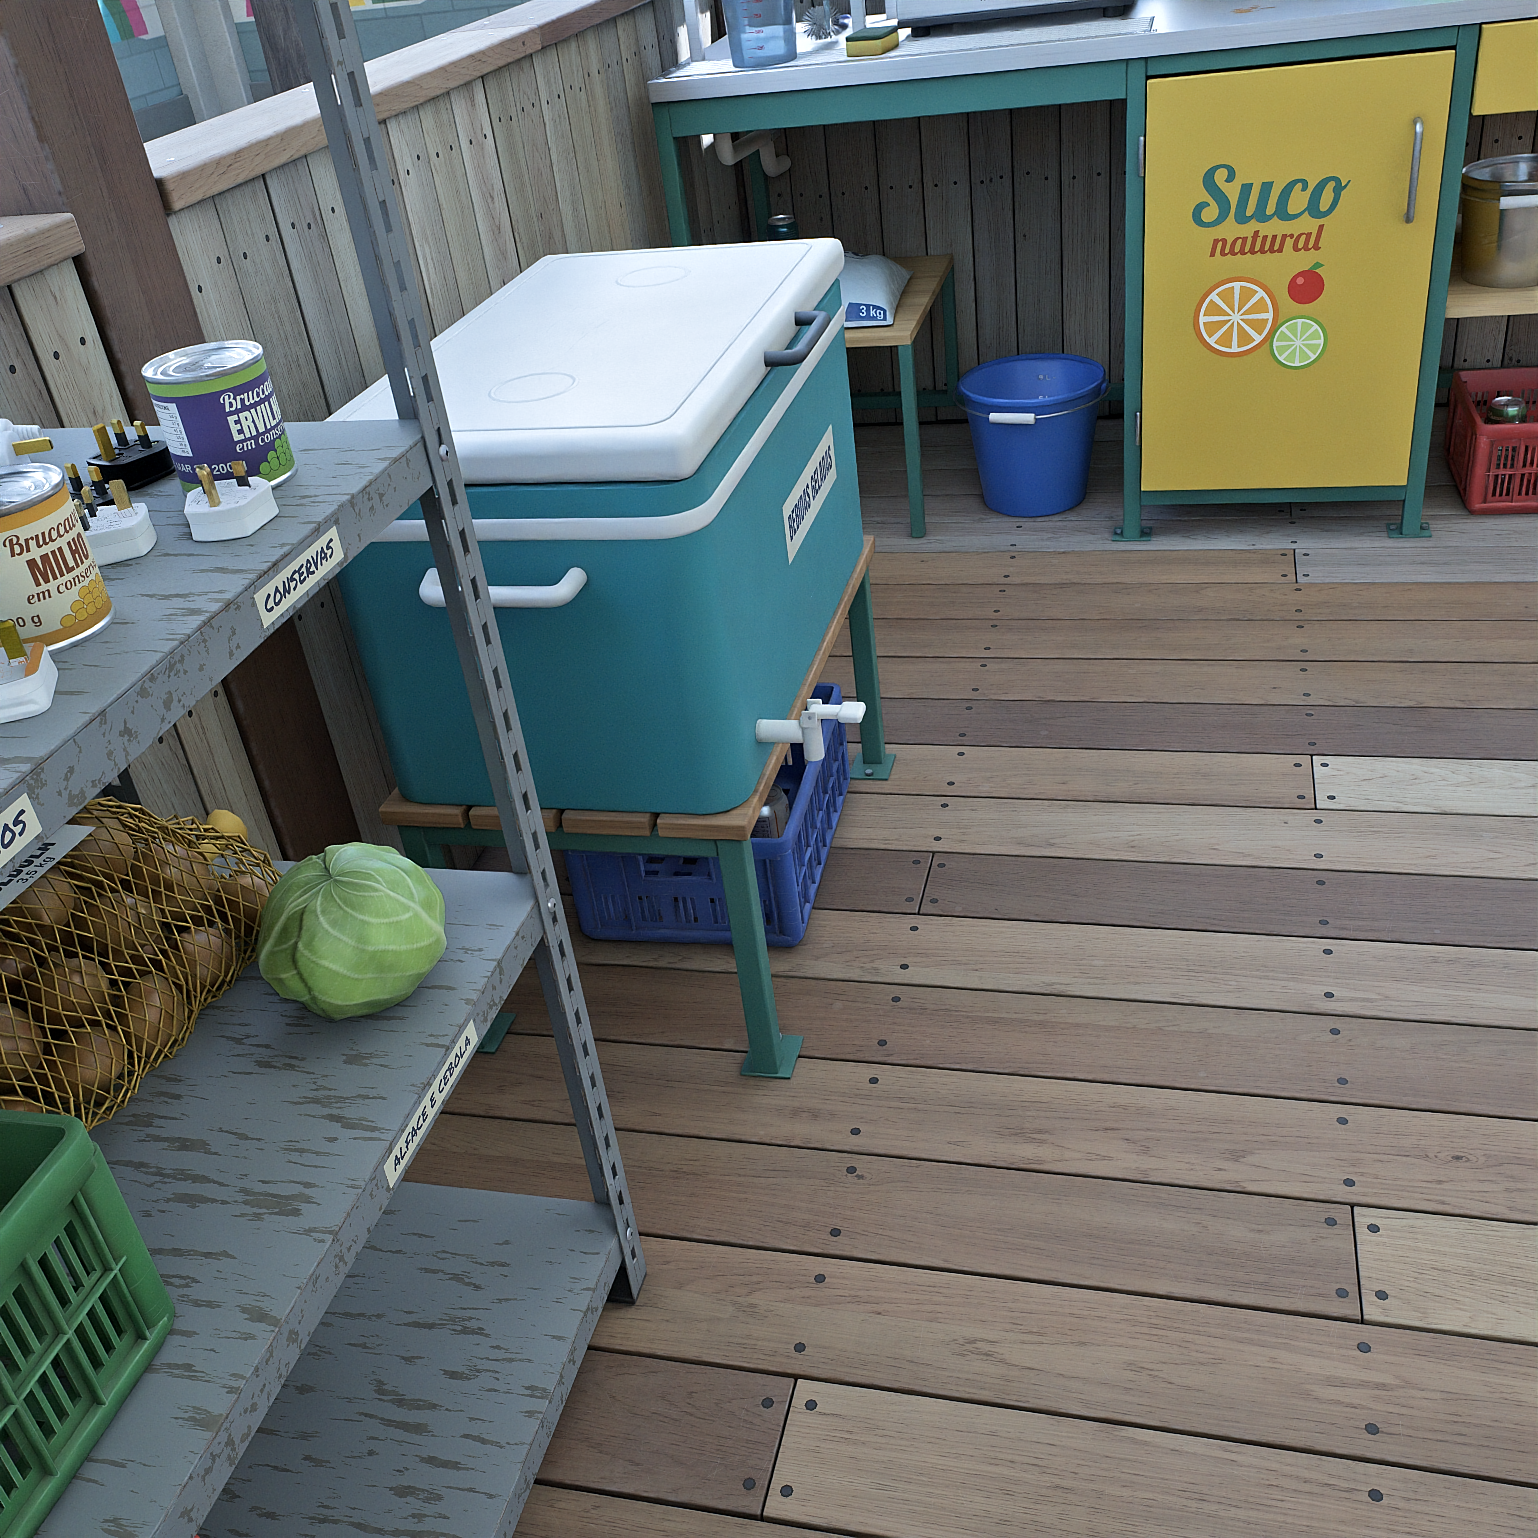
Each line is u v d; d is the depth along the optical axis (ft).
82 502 3.179
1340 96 7.907
